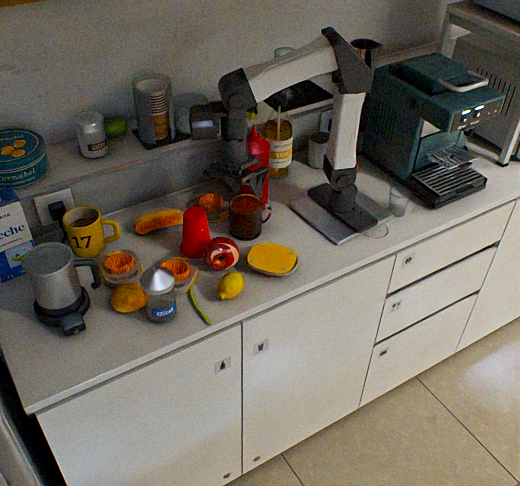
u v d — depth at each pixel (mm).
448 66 1444
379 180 1599
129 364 1122
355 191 1395
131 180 1428
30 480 1052
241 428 1579
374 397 1968
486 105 1387
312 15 1633
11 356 1122
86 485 1334
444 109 1351
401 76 1471
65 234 1378
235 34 1537
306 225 1444
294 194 1539
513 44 1503
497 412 2066
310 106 1614
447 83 1368
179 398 1325
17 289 1254
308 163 1643
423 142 1490
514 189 1586
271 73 1158
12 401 1385
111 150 1419
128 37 1384
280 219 1459
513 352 2270
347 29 1732
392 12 1788
